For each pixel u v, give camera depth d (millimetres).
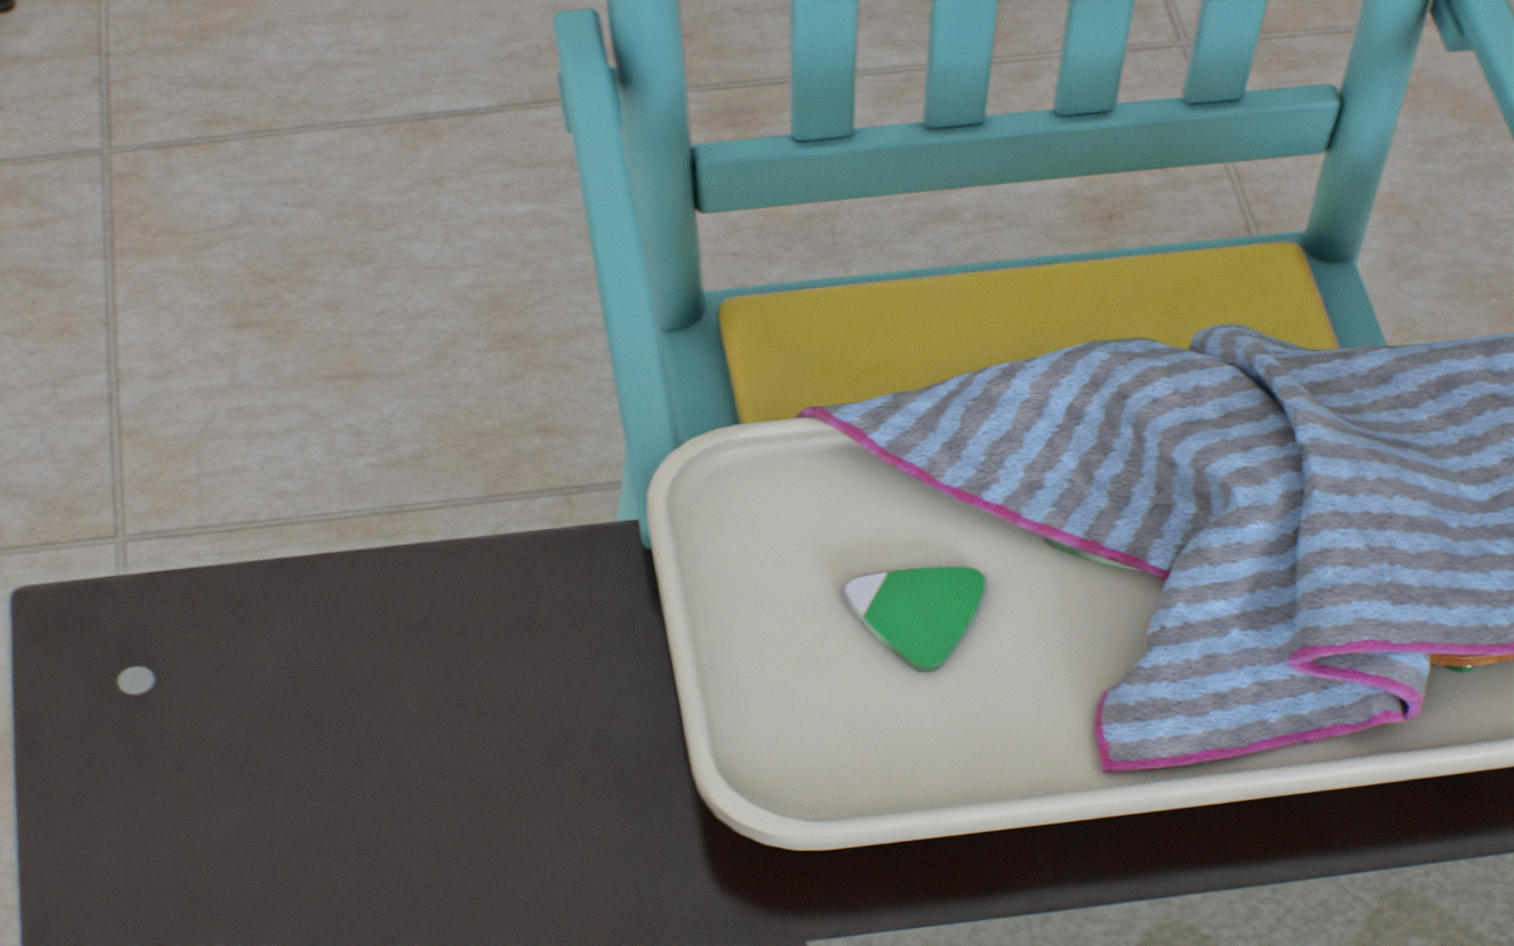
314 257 2052
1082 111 1244
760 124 2121
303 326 2015
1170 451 959
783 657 967
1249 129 1264
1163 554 976
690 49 2168
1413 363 1013
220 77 2159
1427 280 2026
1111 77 1220
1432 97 2131
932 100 1221
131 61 2171
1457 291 2020
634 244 1087
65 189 2095
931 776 939
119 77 2161
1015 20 2181
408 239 2061
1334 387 1012
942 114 1232
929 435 1001
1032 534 995
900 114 2125
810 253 2047
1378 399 1011
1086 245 2049
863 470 1012
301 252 2055
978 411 998
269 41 2180
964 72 1202
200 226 2071
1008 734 948
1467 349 1018
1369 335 1335
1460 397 1000
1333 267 1359
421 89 2147
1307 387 1012
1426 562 938
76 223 2075
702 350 1335
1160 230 2056
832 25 1157
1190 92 1240
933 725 950
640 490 1021
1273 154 1288
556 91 2144
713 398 1318
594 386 1980
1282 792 935
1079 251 2045
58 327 2018
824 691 959
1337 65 2151
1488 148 2100
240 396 1980
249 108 2139
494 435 1957
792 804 934
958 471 992
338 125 2127
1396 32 1197
